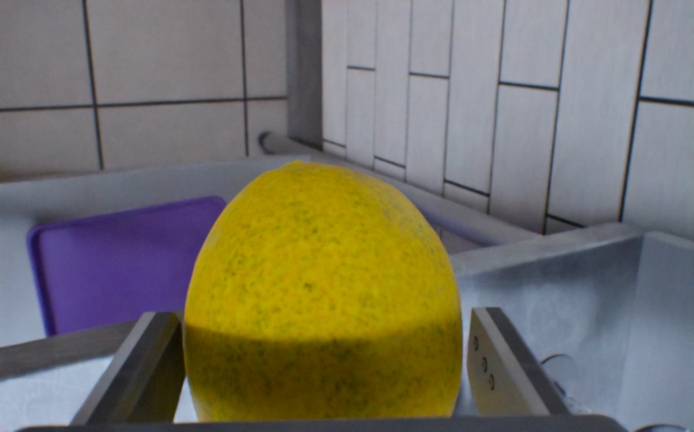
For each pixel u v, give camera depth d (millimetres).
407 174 1003
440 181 926
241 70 1271
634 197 636
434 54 899
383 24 1008
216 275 147
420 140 958
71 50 1107
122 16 1134
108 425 90
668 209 604
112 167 1193
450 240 924
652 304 591
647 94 609
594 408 625
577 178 698
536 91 735
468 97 845
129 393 118
